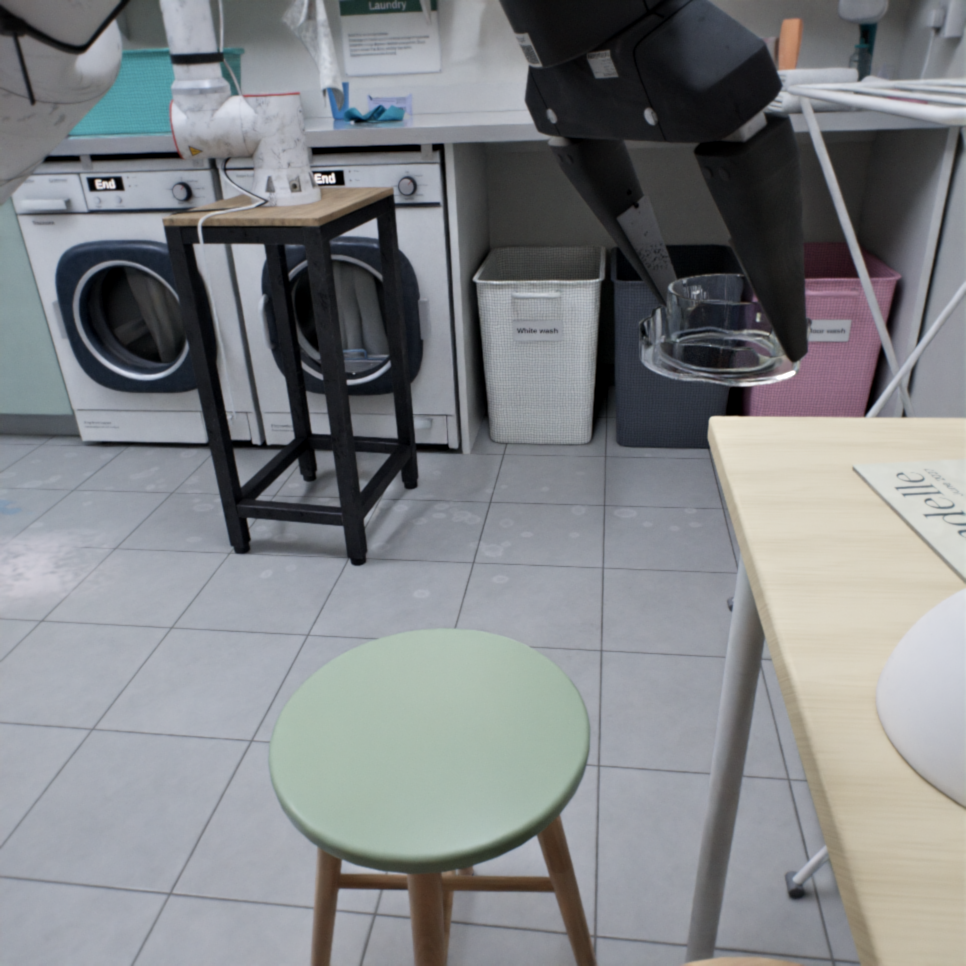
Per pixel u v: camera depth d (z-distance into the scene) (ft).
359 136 6.752
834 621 1.558
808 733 1.314
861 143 8.174
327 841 2.317
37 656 5.503
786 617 1.575
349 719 2.737
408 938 3.614
